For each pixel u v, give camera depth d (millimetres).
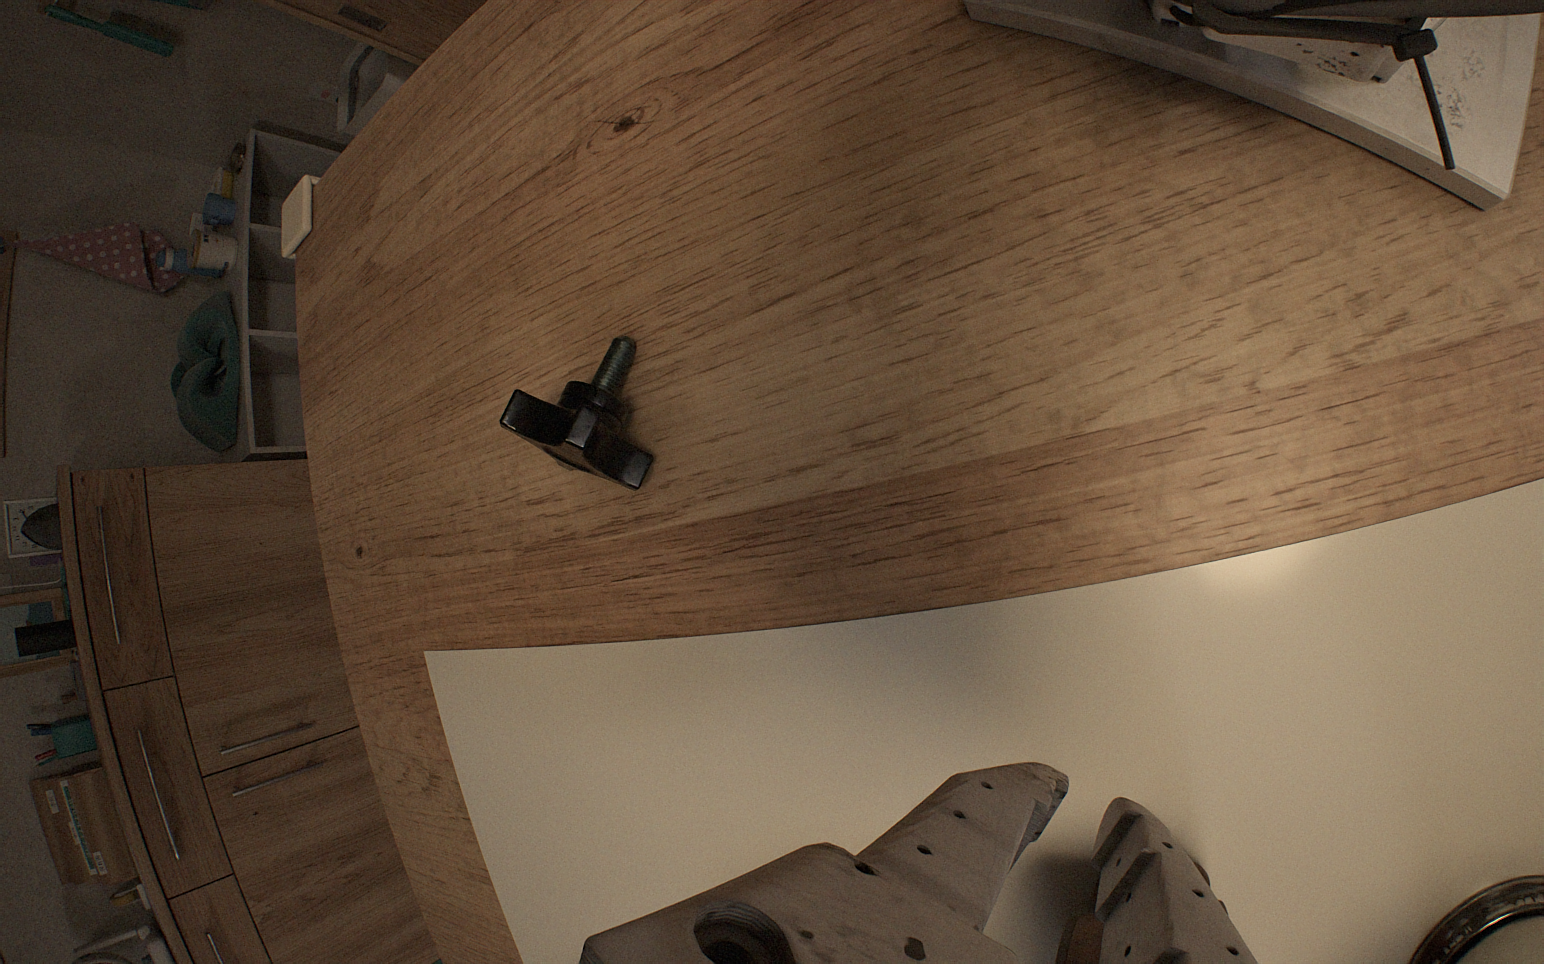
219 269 1215
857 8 184
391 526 329
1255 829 136
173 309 1242
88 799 778
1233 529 142
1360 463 124
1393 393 119
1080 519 162
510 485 272
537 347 260
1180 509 149
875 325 188
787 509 206
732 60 208
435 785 329
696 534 224
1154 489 152
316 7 807
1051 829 165
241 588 1012
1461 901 100
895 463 187
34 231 913
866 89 185
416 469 312
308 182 381
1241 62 121
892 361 186
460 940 342
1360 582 124
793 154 198
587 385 213
